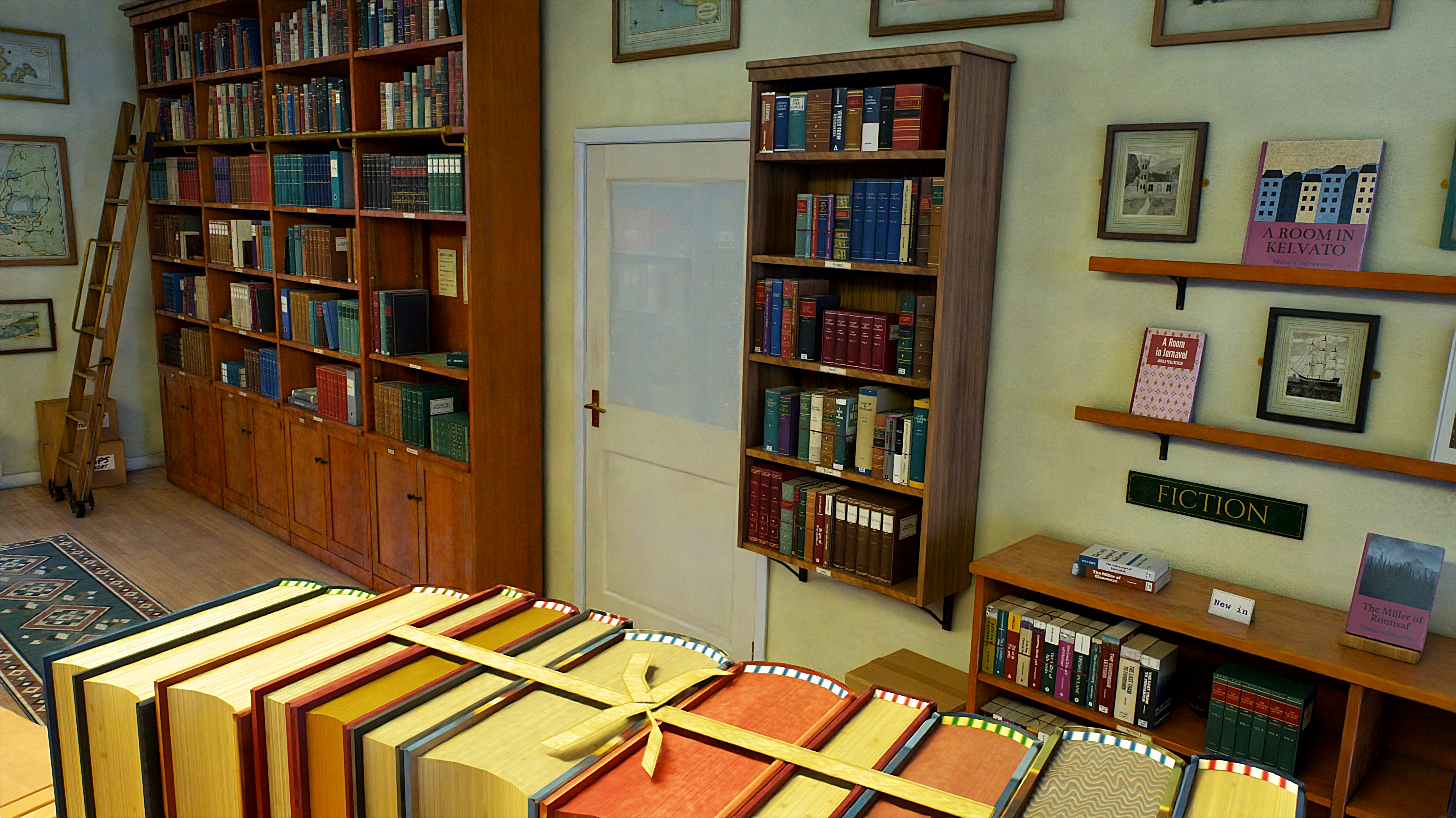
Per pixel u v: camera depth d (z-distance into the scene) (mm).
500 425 4241
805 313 3067
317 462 5167
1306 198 2318
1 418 6305
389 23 4250
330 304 4946
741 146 3492
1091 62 2652
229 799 340
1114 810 267
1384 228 2260
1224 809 261
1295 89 2345
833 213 2963
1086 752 295
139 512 5978
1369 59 2242
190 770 345
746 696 329
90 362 6607
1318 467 2405
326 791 315
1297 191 2331
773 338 3158
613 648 362
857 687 2975
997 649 2654
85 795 365
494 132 4014
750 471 3313
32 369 6383
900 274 3108
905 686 2927
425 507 4496
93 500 5875
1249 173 2431
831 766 283
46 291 6374
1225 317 2505
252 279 5987
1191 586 2512
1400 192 2232
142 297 6768
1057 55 2711
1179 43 2483
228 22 5292
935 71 2946
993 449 2977
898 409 3023
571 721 310
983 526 3029
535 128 4147
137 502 6168
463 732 302
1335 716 2418
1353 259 2249
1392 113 2225
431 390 4468
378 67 4539
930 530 2861
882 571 2998
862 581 3028
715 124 3538
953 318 2781
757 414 3301
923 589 2883
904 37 3014
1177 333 2566
